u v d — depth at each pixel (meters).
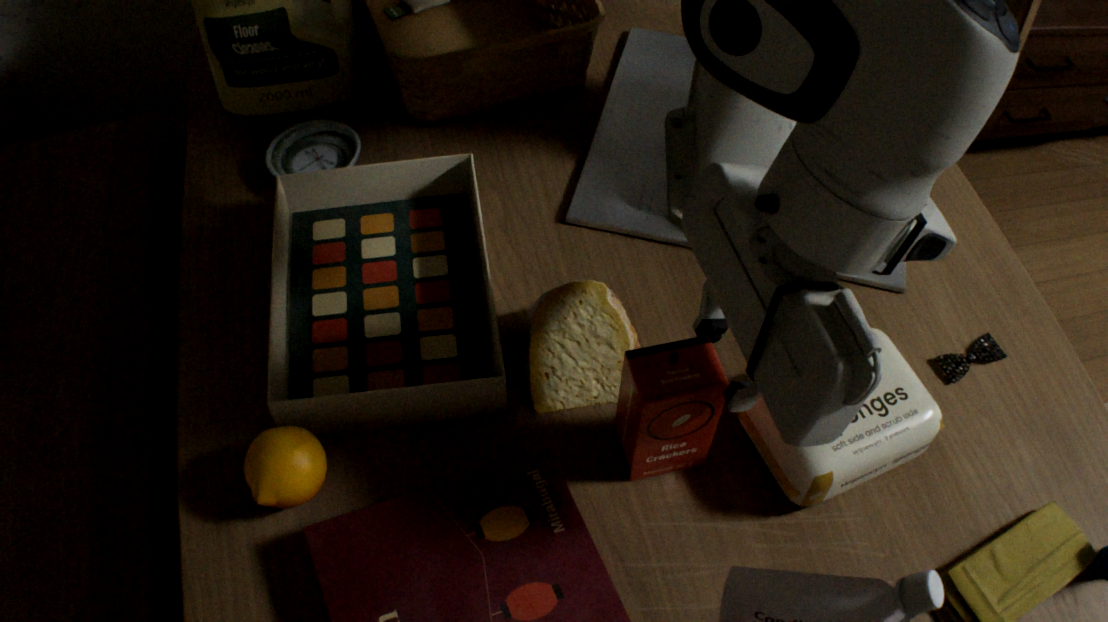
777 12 0.447
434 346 0.780
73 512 0.990
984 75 0.420
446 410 0.733
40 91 1.695
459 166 0.864
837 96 0.461
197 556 0.667
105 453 1.039
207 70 1.017
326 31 0.916
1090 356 1.661
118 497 1.005
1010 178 1.958
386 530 0.651
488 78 0.922
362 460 0.722
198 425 0.736
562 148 0.937
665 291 0.828
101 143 1.368
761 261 0.569
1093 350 1.670
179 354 0.779
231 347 0.784
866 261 0.515
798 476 0.663
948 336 0.803
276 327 0.751
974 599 0.631
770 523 0.694
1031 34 1.614
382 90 0.991
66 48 1.636
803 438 0.545
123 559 0.959
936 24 0.412
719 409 0.655
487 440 0.735
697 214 0.643
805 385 0.539
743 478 0.717
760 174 0.611
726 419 0.749
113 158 1.346
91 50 1.658
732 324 0.607
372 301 0.807
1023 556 0.650
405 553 0.641
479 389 0.716
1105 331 1.700
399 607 0.617
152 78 1.754
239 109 0.955
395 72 0.915
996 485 0.712
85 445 1.044
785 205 0.514
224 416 0.742
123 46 1.674
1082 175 1.978
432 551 0.643
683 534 0.688
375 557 0.638
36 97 1.703
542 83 0.960
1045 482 0.712
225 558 0.667
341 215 0.868
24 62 1.630
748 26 0.463
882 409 0.679
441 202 0.879
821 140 0.485
